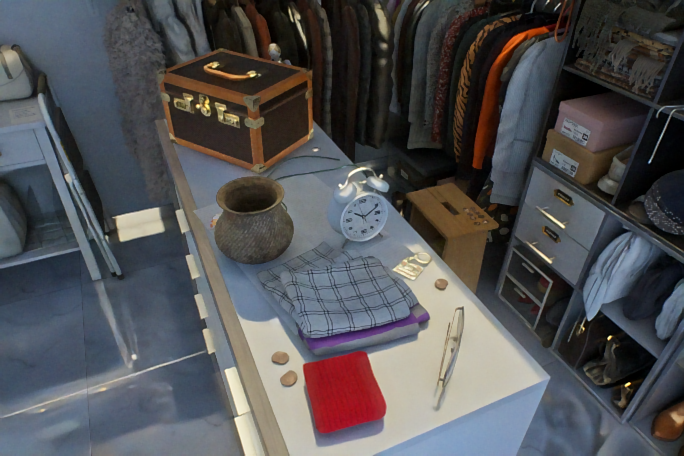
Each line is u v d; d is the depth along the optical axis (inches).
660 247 56.71
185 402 70.44
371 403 25.83
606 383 69.17
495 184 82.22
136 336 79.89
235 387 35.49
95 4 79.05
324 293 32.25
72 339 79.23
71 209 80.75
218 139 47.50
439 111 89.52
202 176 46.43
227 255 34.94
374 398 26.04
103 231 85.79
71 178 77.19
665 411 67.54
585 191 64.57
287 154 49.70
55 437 65.99
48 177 91.05
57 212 93.52
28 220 91.38
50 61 80.93
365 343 30.11
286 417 26.72
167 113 49.60
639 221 58.36
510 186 81.74
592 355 73.72
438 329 31.82
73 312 83.85
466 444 29.49
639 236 61.14
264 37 73.52
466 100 82.19
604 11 55.67
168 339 79.49
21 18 76.13
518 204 83.38
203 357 76.75
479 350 30.51
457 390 28.21
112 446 65.10
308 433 26.00
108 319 82.71
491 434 30.25
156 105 71.51
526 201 75.06
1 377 73.37
